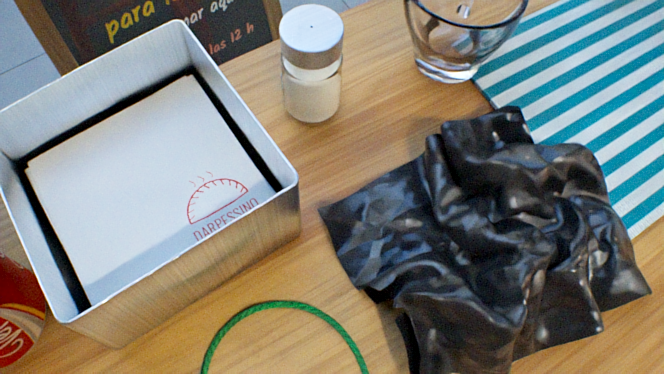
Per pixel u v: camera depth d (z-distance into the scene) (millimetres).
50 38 1013
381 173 352
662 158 359
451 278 275
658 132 369
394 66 392
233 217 302
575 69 391
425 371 271
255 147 315
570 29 409
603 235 315
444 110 376
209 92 350
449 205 316
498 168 303
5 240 323
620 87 386
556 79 386
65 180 309
